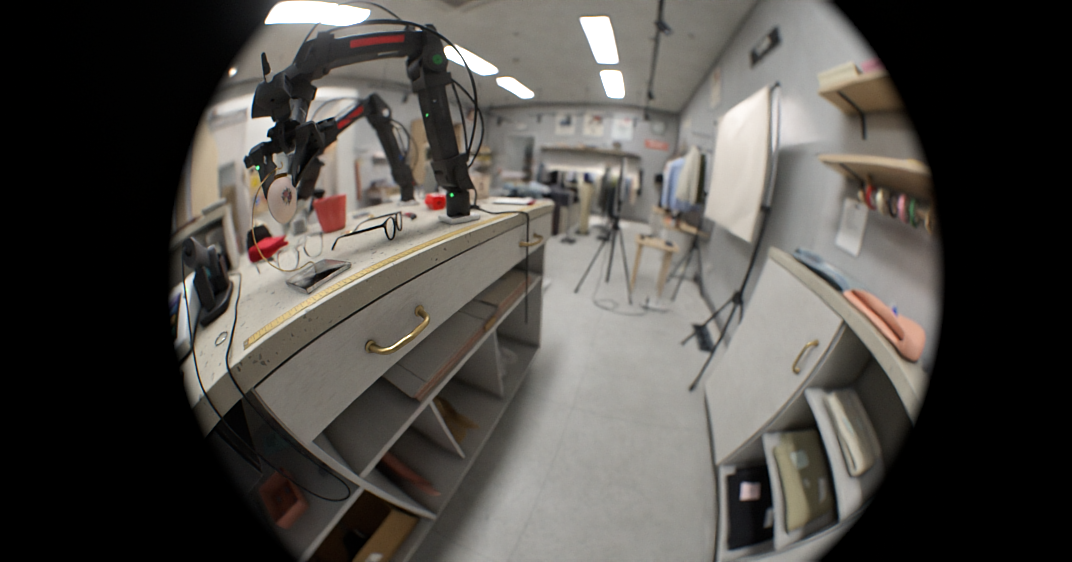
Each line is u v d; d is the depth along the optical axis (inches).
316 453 5.38
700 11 34.27
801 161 27.38
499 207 28.54
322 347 6.92
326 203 15.06
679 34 54.67
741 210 41.89
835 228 19.38
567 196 143.33
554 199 146.29
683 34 53.60
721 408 29.97
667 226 112.79
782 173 35.68
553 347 55.42
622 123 188.93
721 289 69.41
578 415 38.29
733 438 22.74
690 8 34.91
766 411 18.44
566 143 214.34
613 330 63.03
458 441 24.15
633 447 31.81
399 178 26.99
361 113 16.76
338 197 16.14
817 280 15.28
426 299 14.29
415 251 12.95
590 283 88.82
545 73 125.98
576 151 214.90
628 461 29.36
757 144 32.26
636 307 74.88
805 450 11.58
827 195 20.76
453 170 17.42
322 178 82.95
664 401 40.82
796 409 14.85
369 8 24.12
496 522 18.98
